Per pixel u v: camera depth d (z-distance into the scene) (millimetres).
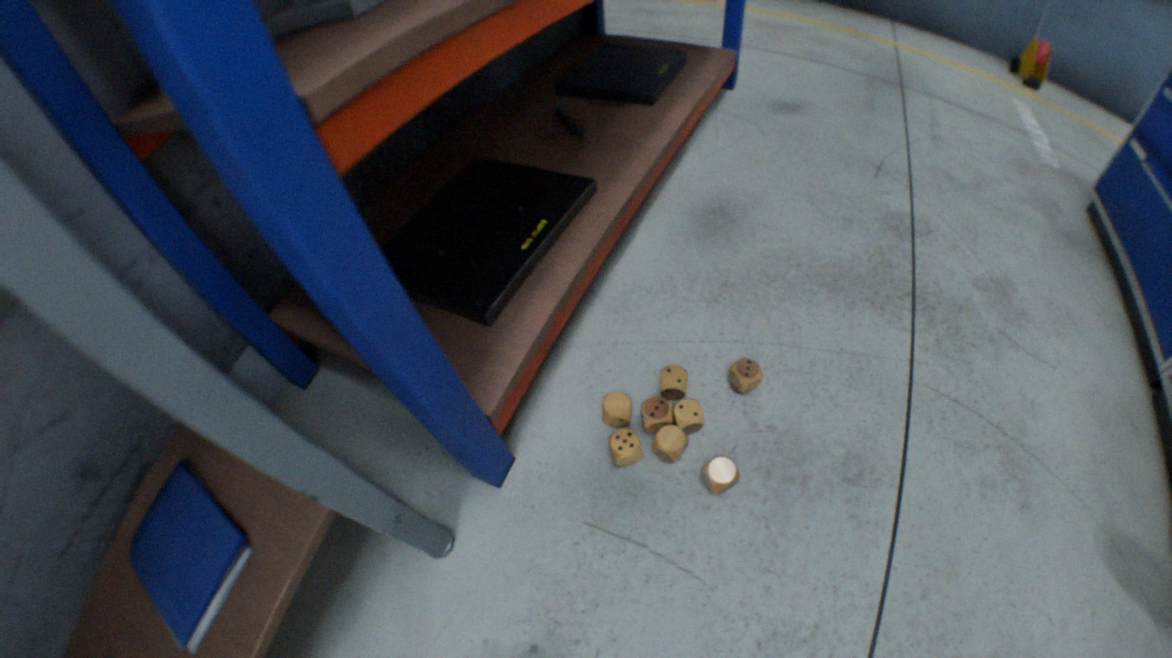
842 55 1451
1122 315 797
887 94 1276
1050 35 1487
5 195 72
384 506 409
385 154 741
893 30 1736
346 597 522
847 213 915
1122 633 461
